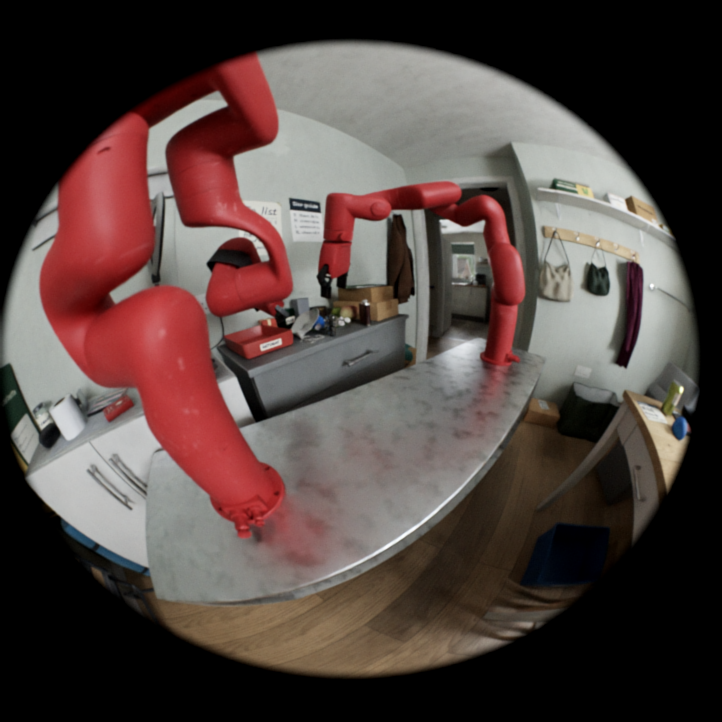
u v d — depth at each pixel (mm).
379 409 426
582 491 381
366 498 228
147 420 110
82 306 59
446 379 518
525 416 1077
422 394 464
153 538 96
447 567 374
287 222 769
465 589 238
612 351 570
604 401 650
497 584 197
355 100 322
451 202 391
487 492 683
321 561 137
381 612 217
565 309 811
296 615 193
